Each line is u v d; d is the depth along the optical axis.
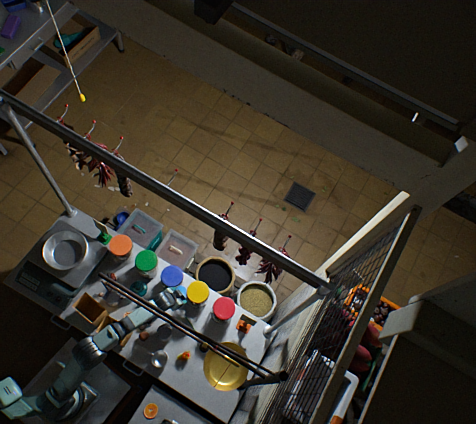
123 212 3.127
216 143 3.716
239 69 1.230
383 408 0.959
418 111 1.134
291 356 1.869
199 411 2.973
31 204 3.357
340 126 1.204
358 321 1.164
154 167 3.575
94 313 2.313
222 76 1.293
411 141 1.142
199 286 2.249
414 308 1.014
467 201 1.284
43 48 3.518
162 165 3.589
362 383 2.176
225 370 1.839
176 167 3.597
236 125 3.801
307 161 3.749
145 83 3.851
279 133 3.818
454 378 0.998
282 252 1.602
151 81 3.865
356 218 3.606
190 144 3.686
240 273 3.337
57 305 2.278
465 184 1.141
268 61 1.186
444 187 1.188
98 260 2.320
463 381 0.998
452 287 0.897
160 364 2.250
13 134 3.545
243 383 2.171
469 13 0.568
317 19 0.685
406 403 0.968
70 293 2.266
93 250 2.336
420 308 0.987
